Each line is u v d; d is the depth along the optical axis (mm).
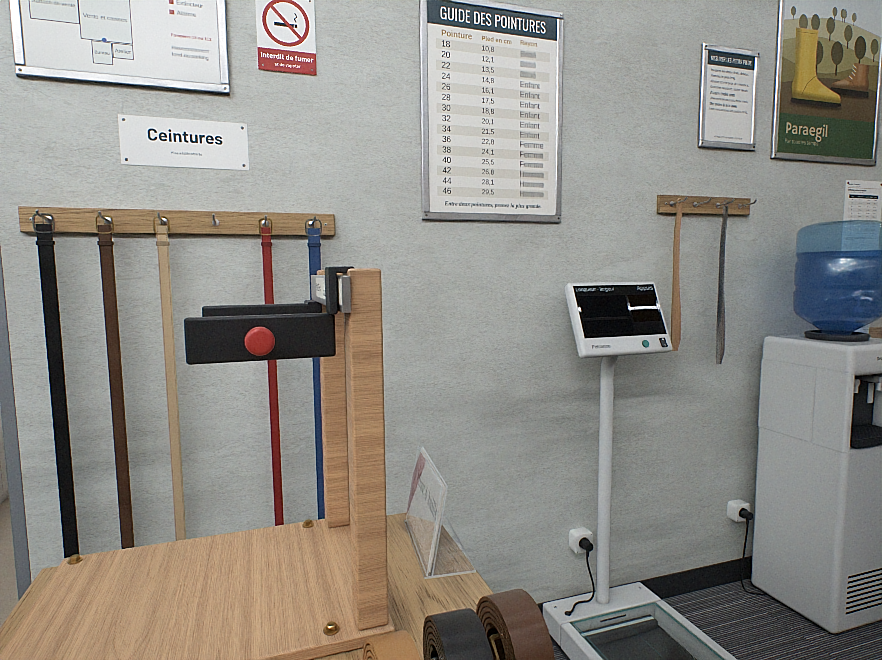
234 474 1535
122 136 1370
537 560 1882
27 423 1366
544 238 1772
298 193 1518
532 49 1685
